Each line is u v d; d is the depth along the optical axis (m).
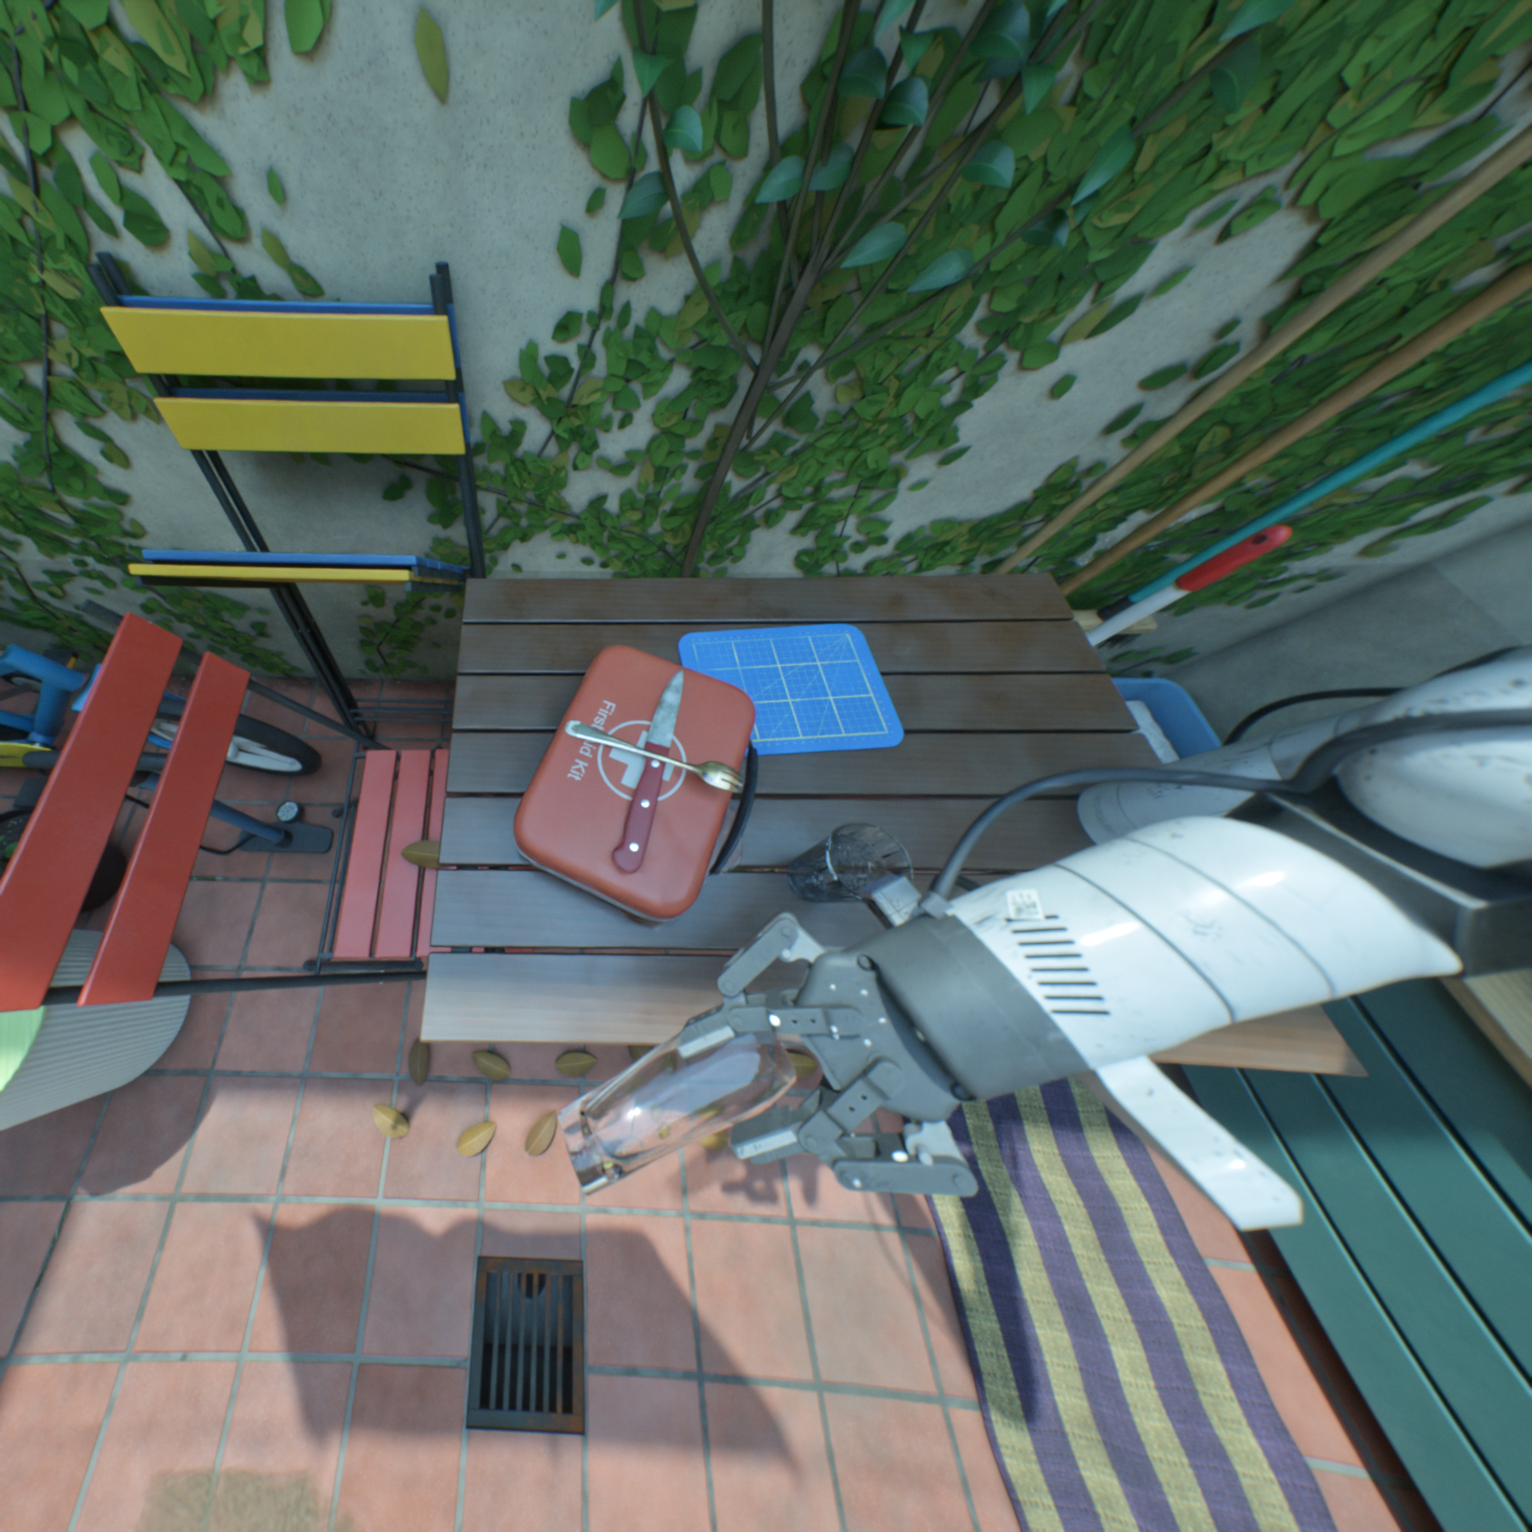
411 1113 0.996
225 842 1.242
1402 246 0.534
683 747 0.465
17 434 0.802
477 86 0.473
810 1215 0.923
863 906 0.478
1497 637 0.924
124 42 0.464
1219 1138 0.181
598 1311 0.873
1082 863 0.223
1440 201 0.515
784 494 0.839
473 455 0.794
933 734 0.556
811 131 0.488
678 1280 0.888
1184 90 0.437
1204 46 0.458
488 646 0.618
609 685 0.496
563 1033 0.435
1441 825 0.180
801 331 0.631
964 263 0.535
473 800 0.530
